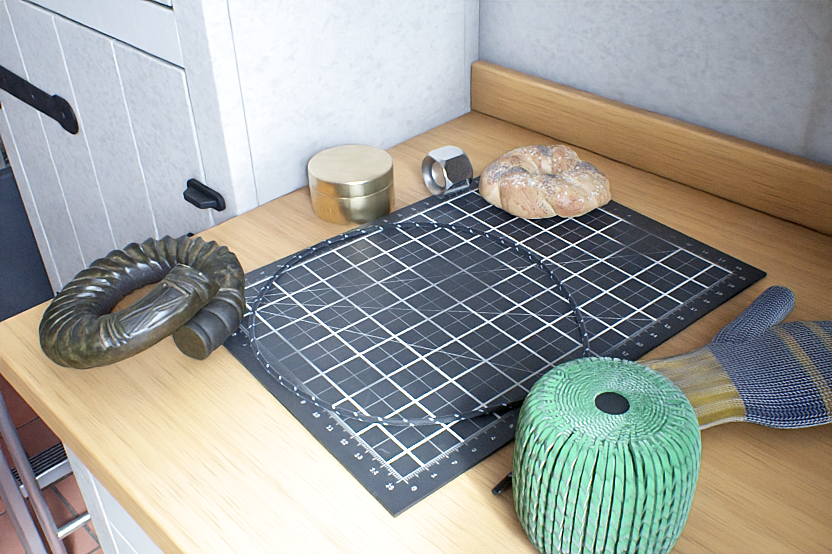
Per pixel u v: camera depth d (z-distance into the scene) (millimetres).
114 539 596
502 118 737
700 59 595
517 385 449
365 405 439
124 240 816
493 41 727
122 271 513
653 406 331
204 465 410
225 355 480
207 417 438
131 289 521
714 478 395
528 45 701
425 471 400
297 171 643
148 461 413
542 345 476
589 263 544
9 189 1067
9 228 1087
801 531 368
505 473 401
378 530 375
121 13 618
